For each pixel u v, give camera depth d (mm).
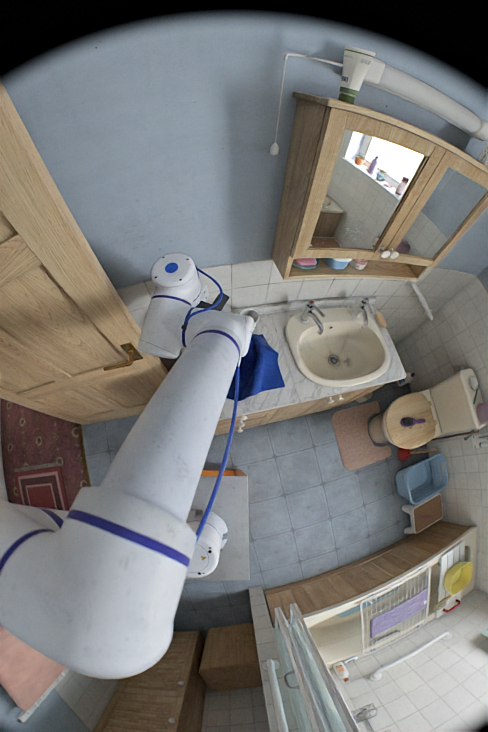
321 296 1075
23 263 337
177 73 115
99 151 248
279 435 1842
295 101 193
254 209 544
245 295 982
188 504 243
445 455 1568
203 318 516
